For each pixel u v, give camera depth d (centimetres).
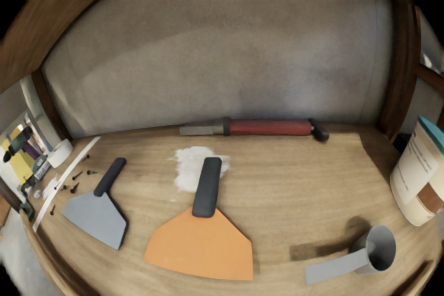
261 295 10.8
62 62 27.2
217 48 29.2
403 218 9.7
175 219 19.1
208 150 31.9
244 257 14.2
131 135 43.1
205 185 22.5
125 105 41.7
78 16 15.5
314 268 9.4
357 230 13.3
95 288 9.5
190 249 15.6
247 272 12.7
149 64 32.4
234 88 35.9
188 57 31.1
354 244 11.6
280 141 31.6
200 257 14.7
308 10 18.7
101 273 11.9
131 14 21.8
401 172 12.8
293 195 20.9
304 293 9.6
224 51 29.6
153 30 25.9
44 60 21.6
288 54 27.7
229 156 29.8
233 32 26.1
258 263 14.1
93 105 41.9
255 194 22.2
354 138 29.0
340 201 17.9
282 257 14.1
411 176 9.6
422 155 7.0
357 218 14.7
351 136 29.8
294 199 20.3
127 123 46.9
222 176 26.0
